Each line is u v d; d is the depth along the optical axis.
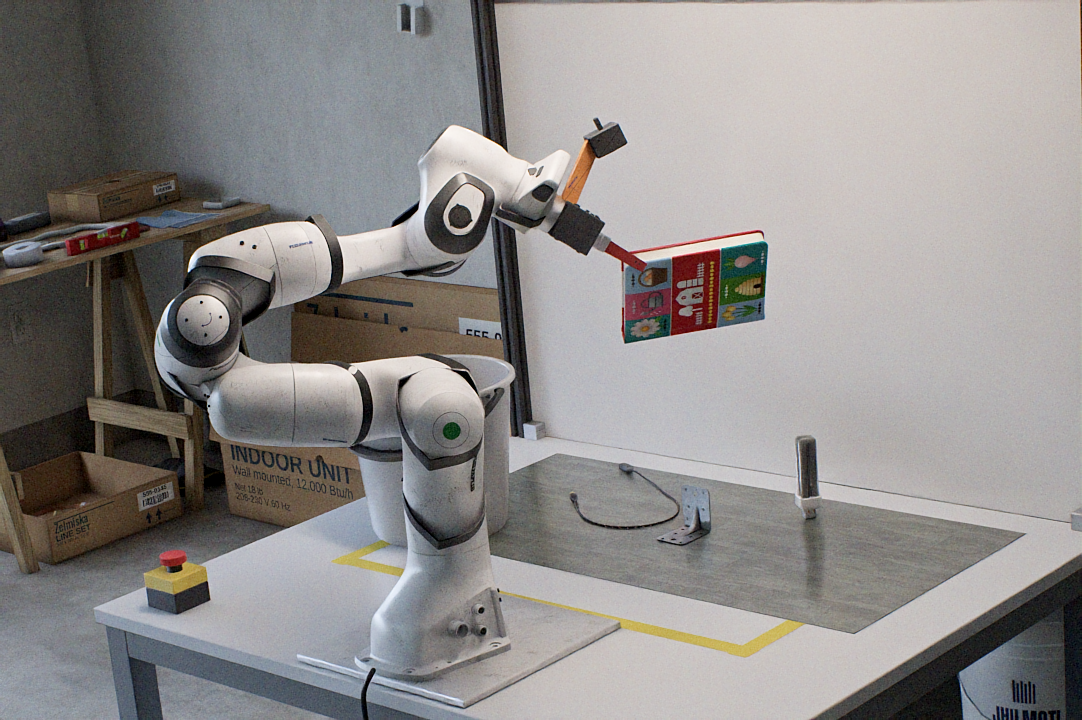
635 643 3.108
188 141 6.460
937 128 3.346
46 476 6.407
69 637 5.403
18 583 5.816
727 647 3.060
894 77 3.373
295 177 6.179
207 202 6.215
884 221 3.456
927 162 3.375
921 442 3.523
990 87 3.267
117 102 6.641
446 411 2.945
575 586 3.342
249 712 4.855
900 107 3.380
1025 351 3.349
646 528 3.550
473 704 2.968
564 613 3.213
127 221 6.168
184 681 5.062
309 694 3.174
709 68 3.604
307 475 5.888
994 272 3.348
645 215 3.780
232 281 3.016
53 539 5.911
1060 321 3.295
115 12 6.530
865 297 3.520
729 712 2.859
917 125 3.369
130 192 6.247
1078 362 3.293
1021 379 3.367
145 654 3.428
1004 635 3.150
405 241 3.198
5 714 4.988
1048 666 3.946
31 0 6.514
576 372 3.989
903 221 3.433
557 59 3.817
